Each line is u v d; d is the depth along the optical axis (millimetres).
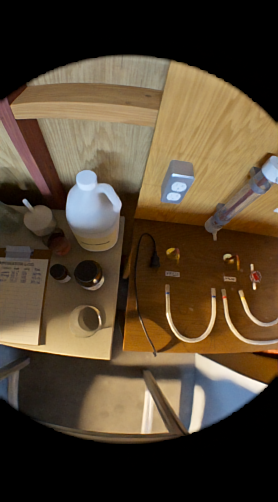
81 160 530
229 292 585
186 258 614
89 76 297
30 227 558
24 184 659
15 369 955
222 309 563
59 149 491
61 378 1151
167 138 330
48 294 547
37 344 492
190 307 559
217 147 333
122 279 1429
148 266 594
